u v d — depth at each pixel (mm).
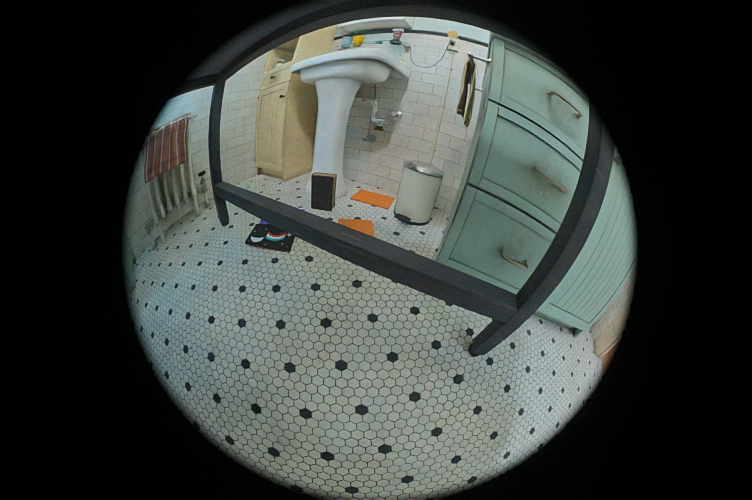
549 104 172
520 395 289
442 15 73
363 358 404
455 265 541
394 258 361
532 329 493
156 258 379
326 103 696
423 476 129
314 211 877
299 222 405
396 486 104
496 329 346
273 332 402
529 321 525
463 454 172
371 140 1050
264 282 517
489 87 250
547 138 232
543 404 223
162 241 452
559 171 257
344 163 1223
